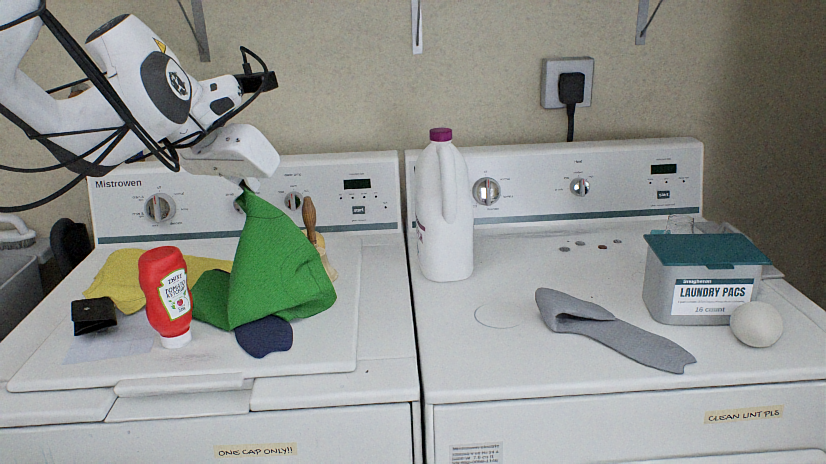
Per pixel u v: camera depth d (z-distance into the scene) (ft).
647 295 3.566
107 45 2.618
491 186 4.621
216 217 4.632
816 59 5.231
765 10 5.057
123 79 2.533
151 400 3.051
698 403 3.072
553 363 3.133
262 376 3.070
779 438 3.187
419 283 3.963
